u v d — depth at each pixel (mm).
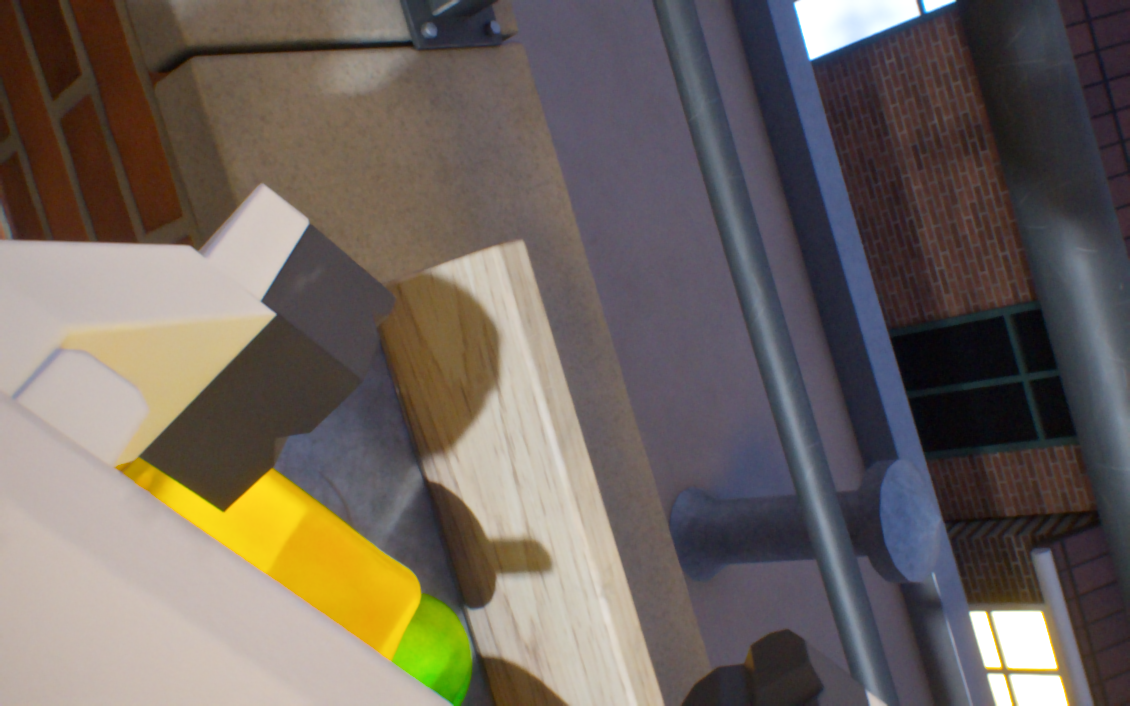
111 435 57
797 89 2486
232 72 602
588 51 2111
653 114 2228
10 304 58
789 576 2276
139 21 610
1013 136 499
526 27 1992
